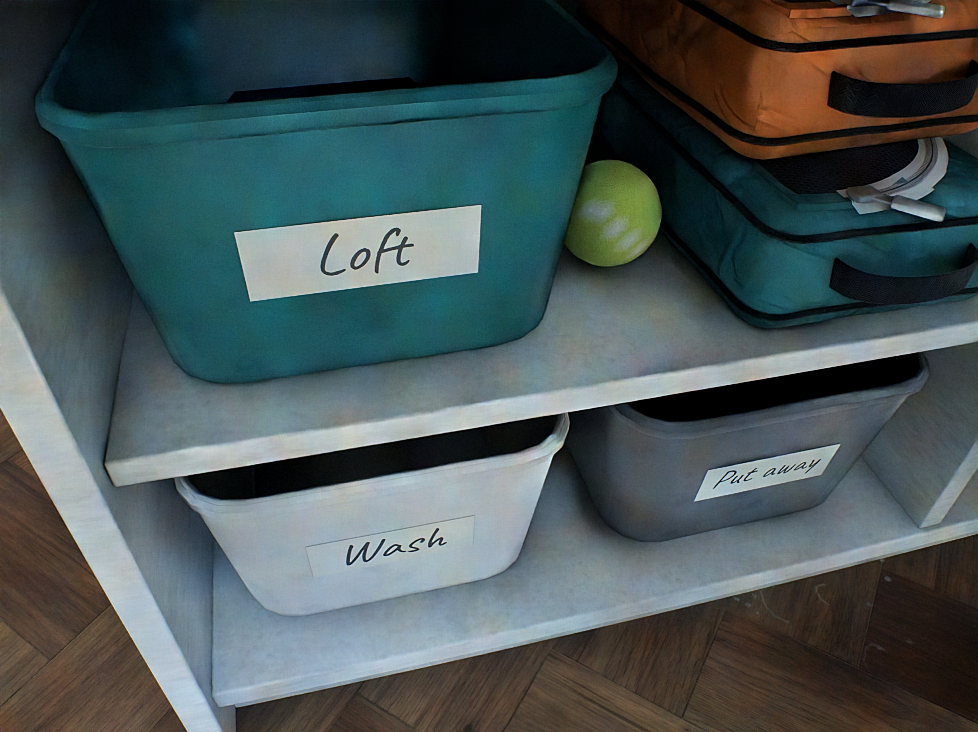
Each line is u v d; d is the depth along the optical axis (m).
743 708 0.581
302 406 0.380
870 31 0.373
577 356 0.414
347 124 0.295
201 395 0.385
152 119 0.277
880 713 0.578
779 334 0.432
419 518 0.481
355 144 0.306
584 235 0.445
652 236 0.453
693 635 0.628
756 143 0.395
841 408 0.506
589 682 0.596
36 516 0.705
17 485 0.732
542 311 0.424
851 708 0.581
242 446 0.362
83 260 0.365
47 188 0.327
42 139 0.328
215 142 0.291
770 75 0.375
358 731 0.563
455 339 0.404
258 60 0.616
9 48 0.301
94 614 0.630
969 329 0.448
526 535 0.601
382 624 0.539
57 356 0.311
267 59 0.618
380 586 0.535
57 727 0.557
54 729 0.555
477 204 0.343
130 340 0.417
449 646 0.529
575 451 0.645
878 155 0.426
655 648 0.619
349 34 0.622
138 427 0.367
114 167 0.290
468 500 0.480
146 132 0.277
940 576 0.674
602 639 0.624
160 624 0.414
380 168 0.317
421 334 0.395
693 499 0.556
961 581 0.670
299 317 0.366
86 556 0.364
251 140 0.294
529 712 0.577
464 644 0.532
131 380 0.392
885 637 0.628
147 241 0.318
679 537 0.597
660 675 0.601
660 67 0.453
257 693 0.508
